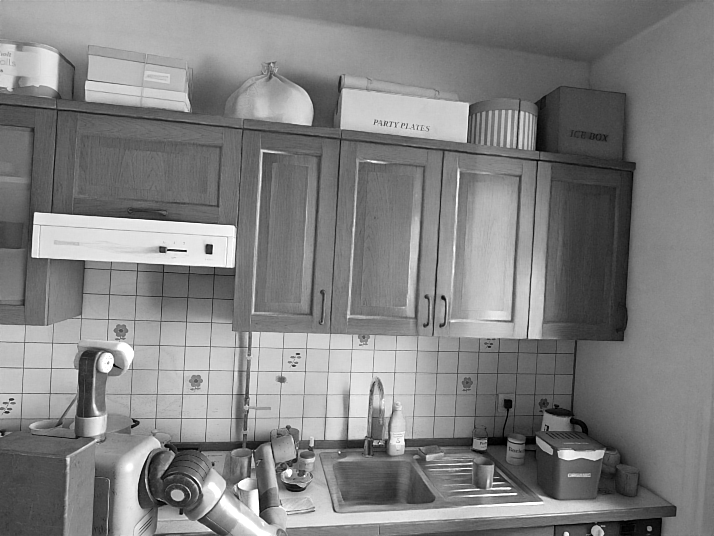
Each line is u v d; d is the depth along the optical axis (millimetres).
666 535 1760
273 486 1354
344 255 1769
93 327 1901
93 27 1907
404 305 1818
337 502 1623
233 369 2012
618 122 2012
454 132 1860
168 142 1651
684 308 1743
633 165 1990
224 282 1997
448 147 1830
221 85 2006
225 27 2006
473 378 2221
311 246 1752
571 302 1957
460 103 1863
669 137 1851
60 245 1465
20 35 1856
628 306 2015
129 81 1659
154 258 1519
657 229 1886
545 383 2293
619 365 2046
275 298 1724
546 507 1670
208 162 1672
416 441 2162
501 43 2189
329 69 2094
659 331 1849
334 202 1759
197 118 1650
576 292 1960
